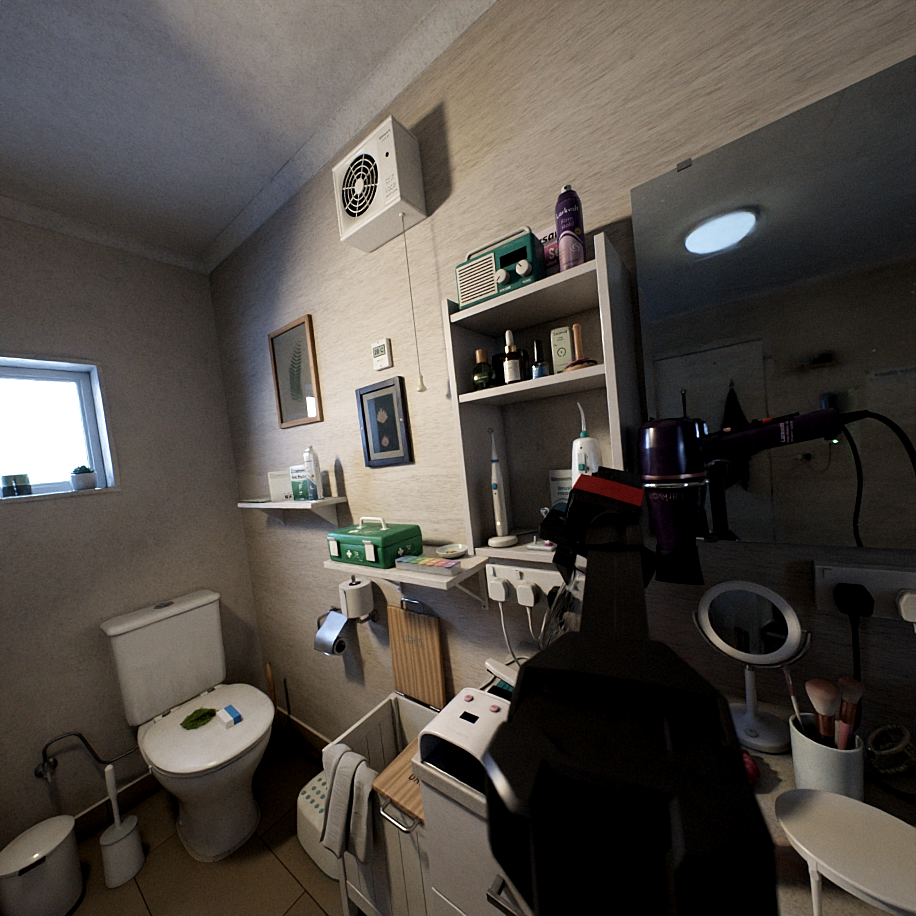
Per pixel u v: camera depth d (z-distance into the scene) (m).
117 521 1.529
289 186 1.358
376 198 0.982
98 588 1.472
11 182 1.248
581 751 0.158
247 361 1.712
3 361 1.342
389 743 1.221
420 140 1.009
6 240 1.330
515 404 0.915
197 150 1.202
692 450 0.546
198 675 1.579
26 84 0.956
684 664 0.196
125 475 1.557
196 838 1.292
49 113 1.035
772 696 0.679
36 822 1.313
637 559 0.288
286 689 1.832
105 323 1.532
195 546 1.745
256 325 1.629
